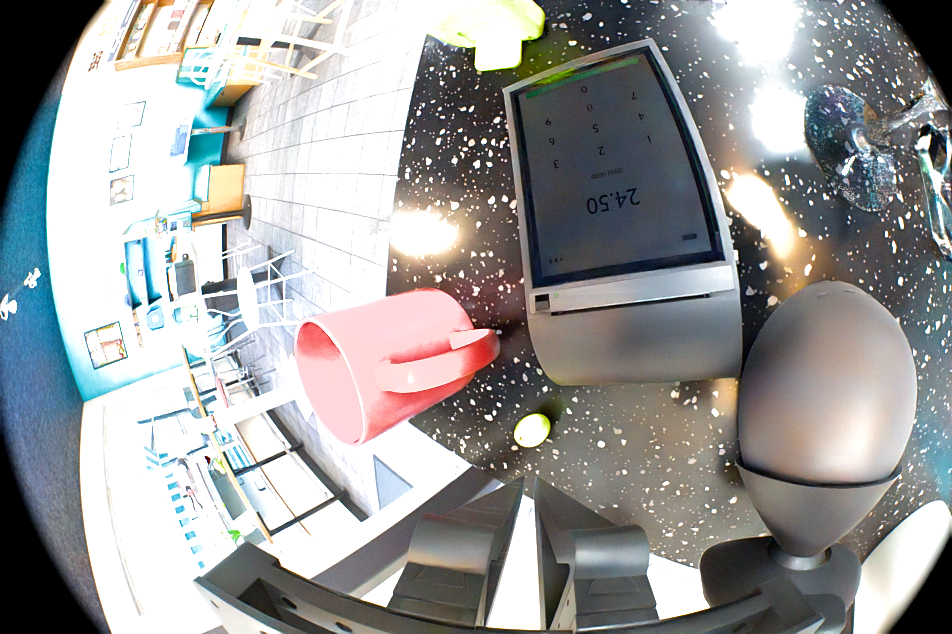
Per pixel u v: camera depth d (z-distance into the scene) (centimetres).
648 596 5.1
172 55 138.2
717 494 15.7
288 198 195.5
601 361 13.1
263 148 217.7
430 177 22.5
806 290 10.9
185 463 152.9
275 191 208.6
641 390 17.7
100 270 184.0
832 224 9.4
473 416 25.5
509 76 17.2
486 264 21.6
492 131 19.0
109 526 83.2
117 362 231.0
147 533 118.2
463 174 20.9
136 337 259.9
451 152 21.0
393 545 22.9
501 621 19.5
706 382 15.4
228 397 238.4
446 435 27.9
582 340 13.0
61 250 109.0
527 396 22.2
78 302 154.3
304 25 159.2
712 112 11.7
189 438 157.0
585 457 20.7
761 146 10.8
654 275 11.1
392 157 130.5
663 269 10.9
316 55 152.8
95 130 98.7
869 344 6.0
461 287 23.2
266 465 257.9
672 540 17.9
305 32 158.9
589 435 20.2
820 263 10.4
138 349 265.3
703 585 9.6
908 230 5.6
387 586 21.1
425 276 24.8
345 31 132.6
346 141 146.7
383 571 20.5
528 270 14.2
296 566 19.9
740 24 8.3
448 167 21.4
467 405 25.5
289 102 180.4
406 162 23.4
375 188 140.4
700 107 12.0
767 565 7.8
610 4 12.1
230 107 276.0
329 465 259.5
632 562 6.2
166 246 277.2
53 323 105.4
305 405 248.1
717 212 9.5
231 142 290.9
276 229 216.0
